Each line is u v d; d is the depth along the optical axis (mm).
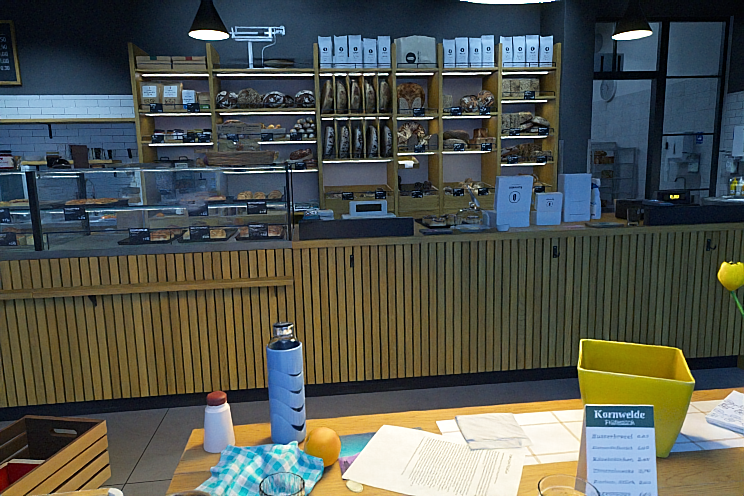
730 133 5594
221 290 2796
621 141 7503
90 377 2784
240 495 893
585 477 890
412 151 4841
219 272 2780
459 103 5166
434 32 5175
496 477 935
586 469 884
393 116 4772
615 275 3044
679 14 5432
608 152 7835
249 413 2826
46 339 2728
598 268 3025
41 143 4908
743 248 3112
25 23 4755
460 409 1195
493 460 987
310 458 949
